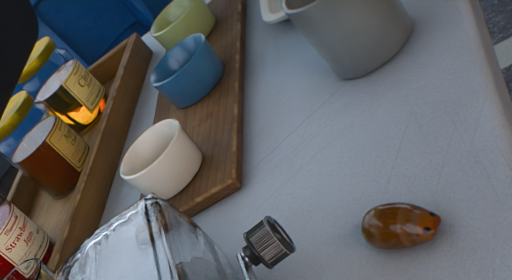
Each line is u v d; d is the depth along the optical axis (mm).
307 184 535
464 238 402
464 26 518
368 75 566
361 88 561
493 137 433
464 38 509
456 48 509
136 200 720
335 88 588
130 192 741
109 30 1354
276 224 433
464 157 440
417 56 535
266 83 676
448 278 393
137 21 1382
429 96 498
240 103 671
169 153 612
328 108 577
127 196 740
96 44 1358
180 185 628
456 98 477
